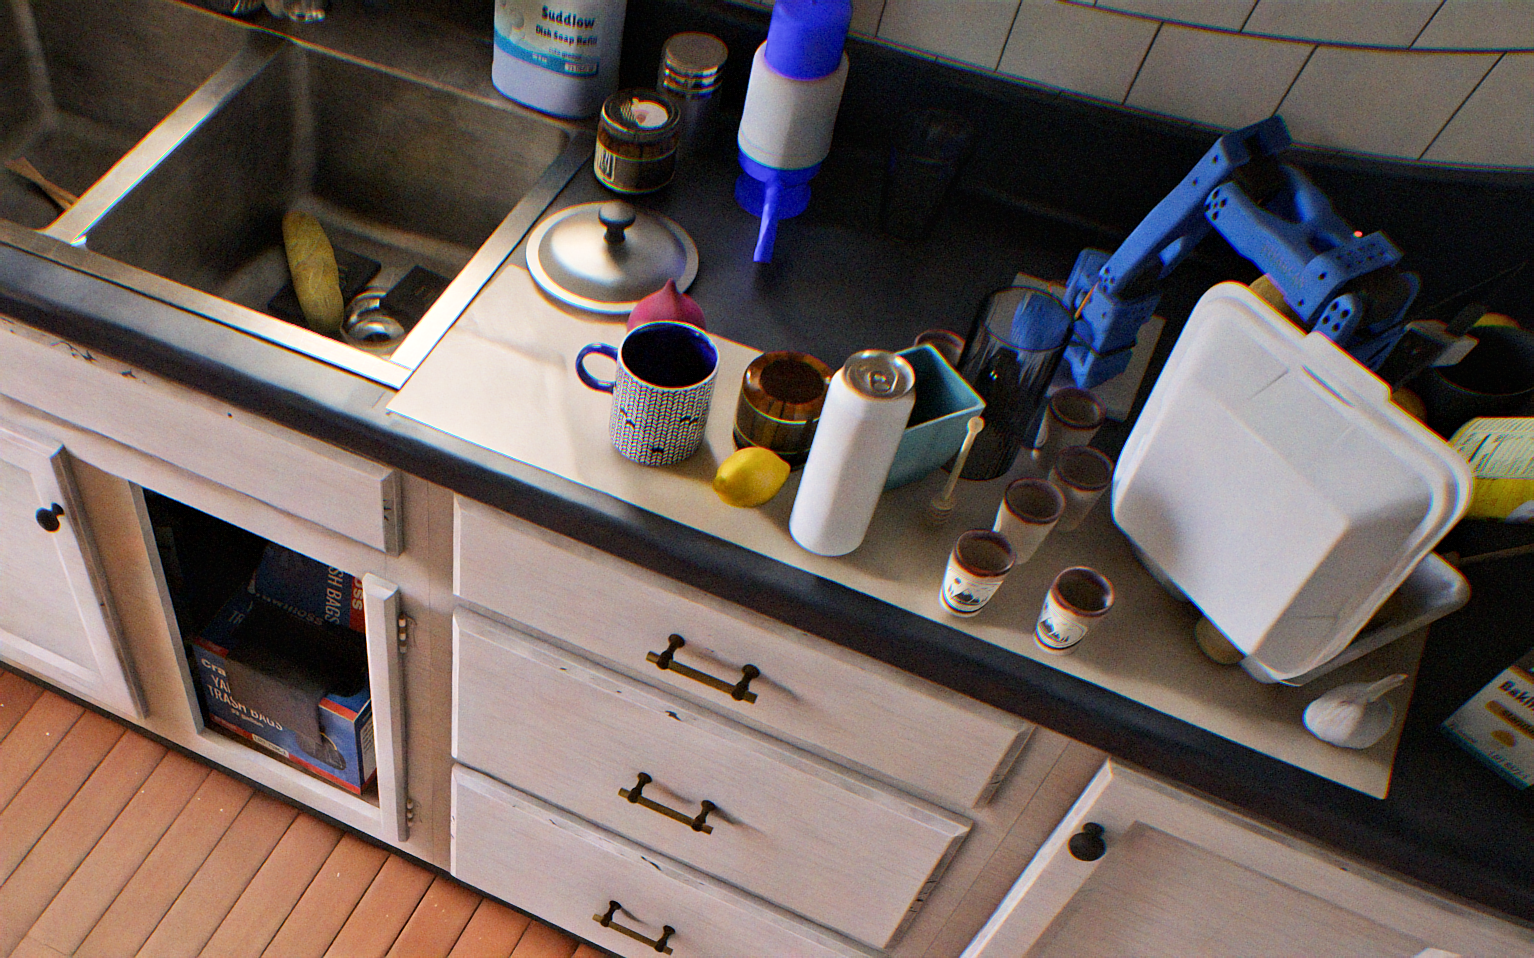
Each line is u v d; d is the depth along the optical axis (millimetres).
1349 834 1048
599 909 1750
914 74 1333
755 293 1320
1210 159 1019
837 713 1242
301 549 1482
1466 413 1147
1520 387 1172
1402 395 1158
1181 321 1302
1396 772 1058
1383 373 1013
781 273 1334
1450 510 868
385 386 1260
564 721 1460
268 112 1545
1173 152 1281
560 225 1340
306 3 1515
